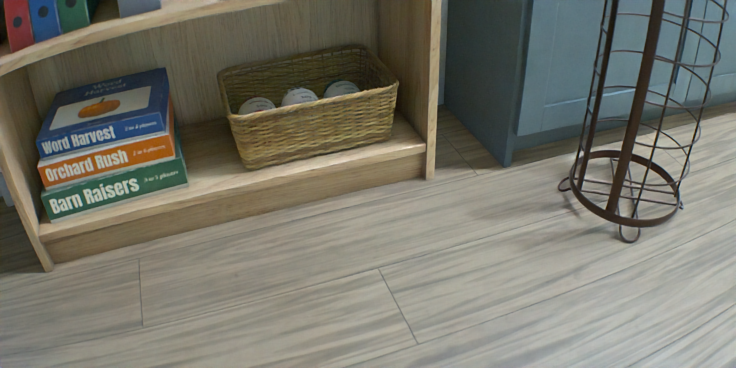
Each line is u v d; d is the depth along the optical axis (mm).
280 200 1090
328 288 937
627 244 1015
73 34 747
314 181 1095
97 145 897
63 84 1018
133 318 869
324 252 1006
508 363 811
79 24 756
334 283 946
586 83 1147
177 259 987
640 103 878
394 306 905
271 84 1184
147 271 959
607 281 941
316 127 1077
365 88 1228
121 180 943
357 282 948
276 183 1044
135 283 934
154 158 949
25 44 726
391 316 888
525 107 1111
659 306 888
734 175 1199
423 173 1179
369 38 1247
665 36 1156
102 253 993
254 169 1053
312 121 1024
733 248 995
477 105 1262
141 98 947
